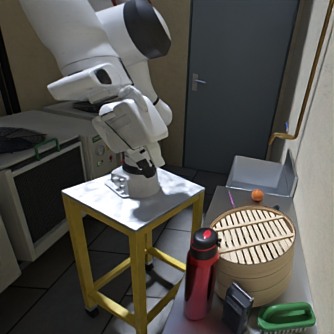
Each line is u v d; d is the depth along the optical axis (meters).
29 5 0.322
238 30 2.267
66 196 0.902
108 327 1.214
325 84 1.007
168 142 2.707
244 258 0.644
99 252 1.581
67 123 1.419
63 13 0.332
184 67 2.374
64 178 1.263
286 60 2.418
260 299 0.617
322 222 0.752
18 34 1.378
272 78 2.487
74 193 0.907
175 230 1.920
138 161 0.468
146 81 0.842
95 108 1.905
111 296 1.351
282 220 0.742
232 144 2.778
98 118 0.418
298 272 0.798
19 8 1.358
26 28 1.417
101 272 1.462
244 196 1.134
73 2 0.340
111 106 0.783
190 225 2.012
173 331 0.551
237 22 2.237
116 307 1.120
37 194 1.129
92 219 1.816
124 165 0.932
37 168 1.103
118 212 0.874
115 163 1.662
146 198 0.983
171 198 1.022
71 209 0.930
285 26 2.284
